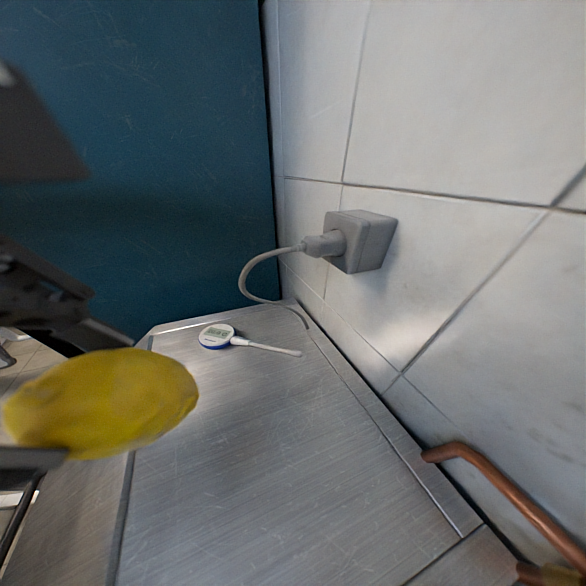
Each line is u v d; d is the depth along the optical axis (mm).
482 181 134
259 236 507
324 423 283
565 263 113
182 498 219
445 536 197
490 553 189
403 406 286
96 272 433
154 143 330
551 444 145
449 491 225
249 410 298
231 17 273
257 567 182
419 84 149
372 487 227
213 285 560
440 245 172
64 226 363
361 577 178
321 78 232
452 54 128
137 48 264
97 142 308
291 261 513
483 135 127
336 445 261
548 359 132
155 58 274
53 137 60
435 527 202
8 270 116
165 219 410
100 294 469
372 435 271
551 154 106
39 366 1299
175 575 178
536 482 162
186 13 259
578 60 91
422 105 151
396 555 188
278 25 273
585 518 141
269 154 429
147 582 175
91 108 284
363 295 289
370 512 211
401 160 178
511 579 177
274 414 293
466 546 192
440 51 133
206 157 365
